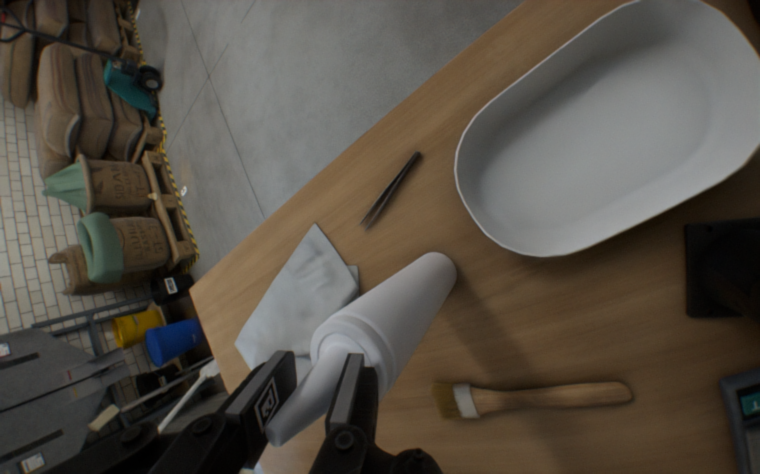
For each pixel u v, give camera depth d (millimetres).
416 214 287
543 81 203
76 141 2098
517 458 259
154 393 1779
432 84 262
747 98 135
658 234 186
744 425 149
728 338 167
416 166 281
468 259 264
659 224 185
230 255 479
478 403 260
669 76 169
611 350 210
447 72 253
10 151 2117
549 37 207
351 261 339
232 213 1921
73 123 1840
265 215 1730
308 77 1421
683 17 146
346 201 332
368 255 325
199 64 1956
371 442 65
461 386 271
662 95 173
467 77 244
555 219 220
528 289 239
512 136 229
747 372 155
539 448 247
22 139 2234
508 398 245
